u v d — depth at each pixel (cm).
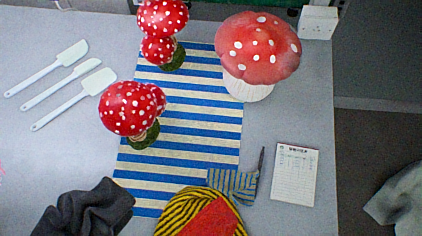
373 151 183.9
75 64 114.9
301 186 100.8
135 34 118.9
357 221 172.0
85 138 106.4
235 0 113.4
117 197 99.5
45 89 111.9
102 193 96.4
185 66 114.3
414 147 184.7
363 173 180.0
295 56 93.4
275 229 97.5
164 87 111.8
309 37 110.0
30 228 97.7
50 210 95.6
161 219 96.4
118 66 114.8
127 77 113.4
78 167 103.4
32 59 115.5
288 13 211.6
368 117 190.3
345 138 186.3
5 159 104.2
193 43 117.3
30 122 108.1
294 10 210.9
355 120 189.7
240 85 101.5
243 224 98.0
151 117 88.7
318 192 101.0
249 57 90.2
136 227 97.7
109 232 94.3
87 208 95.2
